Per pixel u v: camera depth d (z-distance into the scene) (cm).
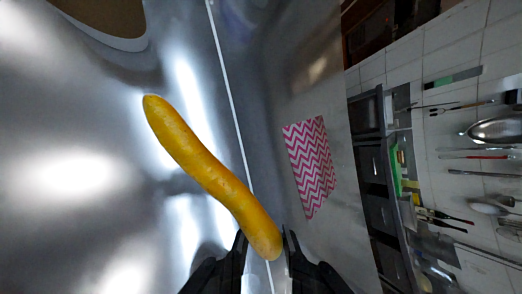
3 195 11.3
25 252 11.7
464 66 110.1
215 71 21.3
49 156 12.2
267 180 27.2
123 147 14.4
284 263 29.0
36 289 12.0
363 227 64.9
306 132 37.5
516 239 114.6
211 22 21.5
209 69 20.7
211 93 20.6
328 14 50.5
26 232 11.7
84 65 13.6
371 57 142.7
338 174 51.3
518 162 105.6
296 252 9.8
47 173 12.1
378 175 118.2
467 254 131.3
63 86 12.8
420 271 132.6
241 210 9.6
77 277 12.9
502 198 108.6
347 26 206.6
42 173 12.0
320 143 42.6
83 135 13.1
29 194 11.8
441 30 112.9
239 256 9.5
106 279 13.7
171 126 7.2
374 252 188.9
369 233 186.9
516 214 109.1
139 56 15.8
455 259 105.3
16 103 11.8
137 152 15.0
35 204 11.9
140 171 15.1
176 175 17.1
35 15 12.7
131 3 11.4
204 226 18.9
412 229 113.5
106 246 13.7
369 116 118.4
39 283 12.1
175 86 17.6
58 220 12.3
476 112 110.0
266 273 25.6
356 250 56.4
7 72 11.8
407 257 118.1
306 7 40.7
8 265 11.5
